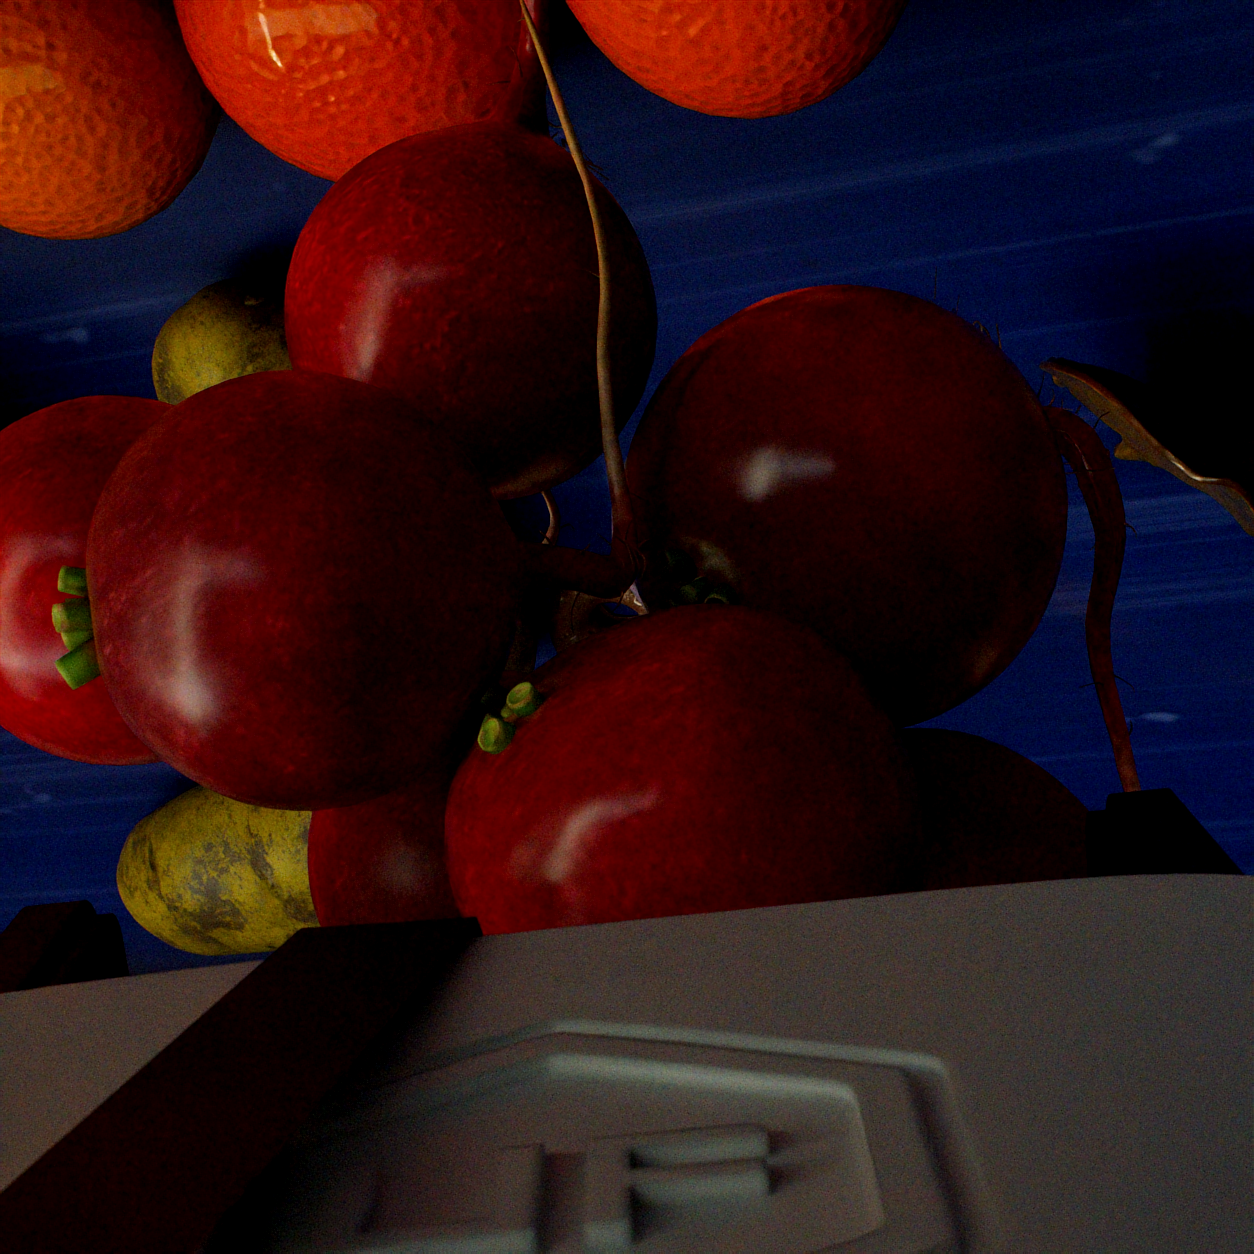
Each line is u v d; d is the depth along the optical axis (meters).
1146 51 0.383
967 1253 0.100
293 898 0.535
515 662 0.485
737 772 0.180
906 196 0.412
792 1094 0.118
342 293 0.209
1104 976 0.129
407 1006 0.133
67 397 0.491
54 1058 0.131
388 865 0.214
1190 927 0.136
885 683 0.214
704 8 0.346
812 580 0.207
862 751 0.187
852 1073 0.117
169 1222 0.095
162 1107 0.111
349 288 0.208
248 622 0.180
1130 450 0.433
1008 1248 0.098
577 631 0.496
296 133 0.375
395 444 0.187
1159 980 0.128
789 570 0.208
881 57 0.395
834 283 0.429
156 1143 0.106
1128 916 0.138
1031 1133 0.109
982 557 0.210
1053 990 0.127
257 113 0.375
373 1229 0.107
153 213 0.410
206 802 0.540
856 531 0.206
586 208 0.213
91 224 0.404
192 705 0.183
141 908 0.563
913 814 0.192
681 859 0.179
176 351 0.442
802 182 0.415
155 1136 0.107
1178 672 0.477
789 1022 0.125
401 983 0.131
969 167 0.406
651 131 0.415
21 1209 0.098
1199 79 0.385
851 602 0.208
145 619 0.183
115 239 0.458
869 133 0.405
